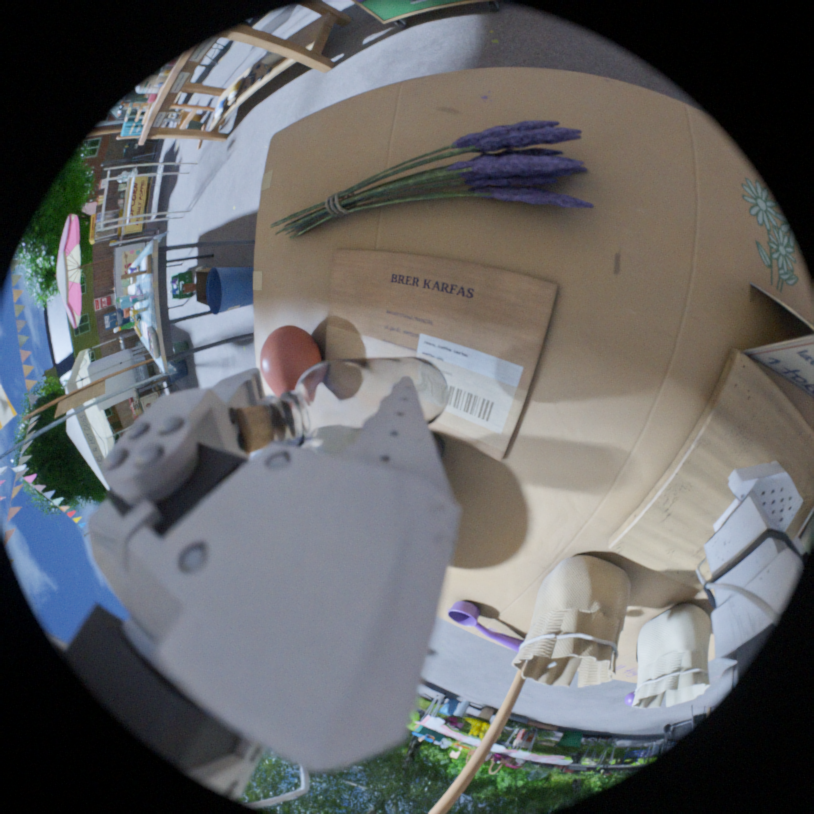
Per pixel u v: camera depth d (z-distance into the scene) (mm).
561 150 94
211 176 1382
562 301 137
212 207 1488
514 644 248
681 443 117
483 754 306
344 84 627
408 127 130
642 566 152
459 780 232
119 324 3944
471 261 157
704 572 106
